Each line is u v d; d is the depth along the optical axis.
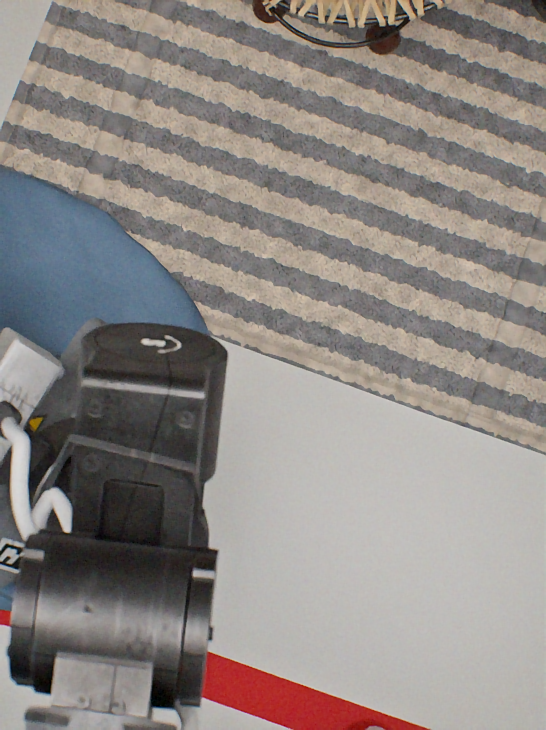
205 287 0.943
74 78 0.953
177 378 0.573
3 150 0.949
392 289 0.943
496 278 0.944
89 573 0.539
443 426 0.941
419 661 0.929
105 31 0.956
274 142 0.950
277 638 0.930
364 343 0.941
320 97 0.953
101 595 0.535
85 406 0.572
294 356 0.940
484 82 0.954
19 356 0.638
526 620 0.931
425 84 0.954
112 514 0.593
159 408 0.571
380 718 0.926
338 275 0.944
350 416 0.941
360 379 0.939
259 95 0.953
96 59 0.954
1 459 0.645
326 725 0.926
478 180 0.949
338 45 0.926
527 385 0.939
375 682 0.928
